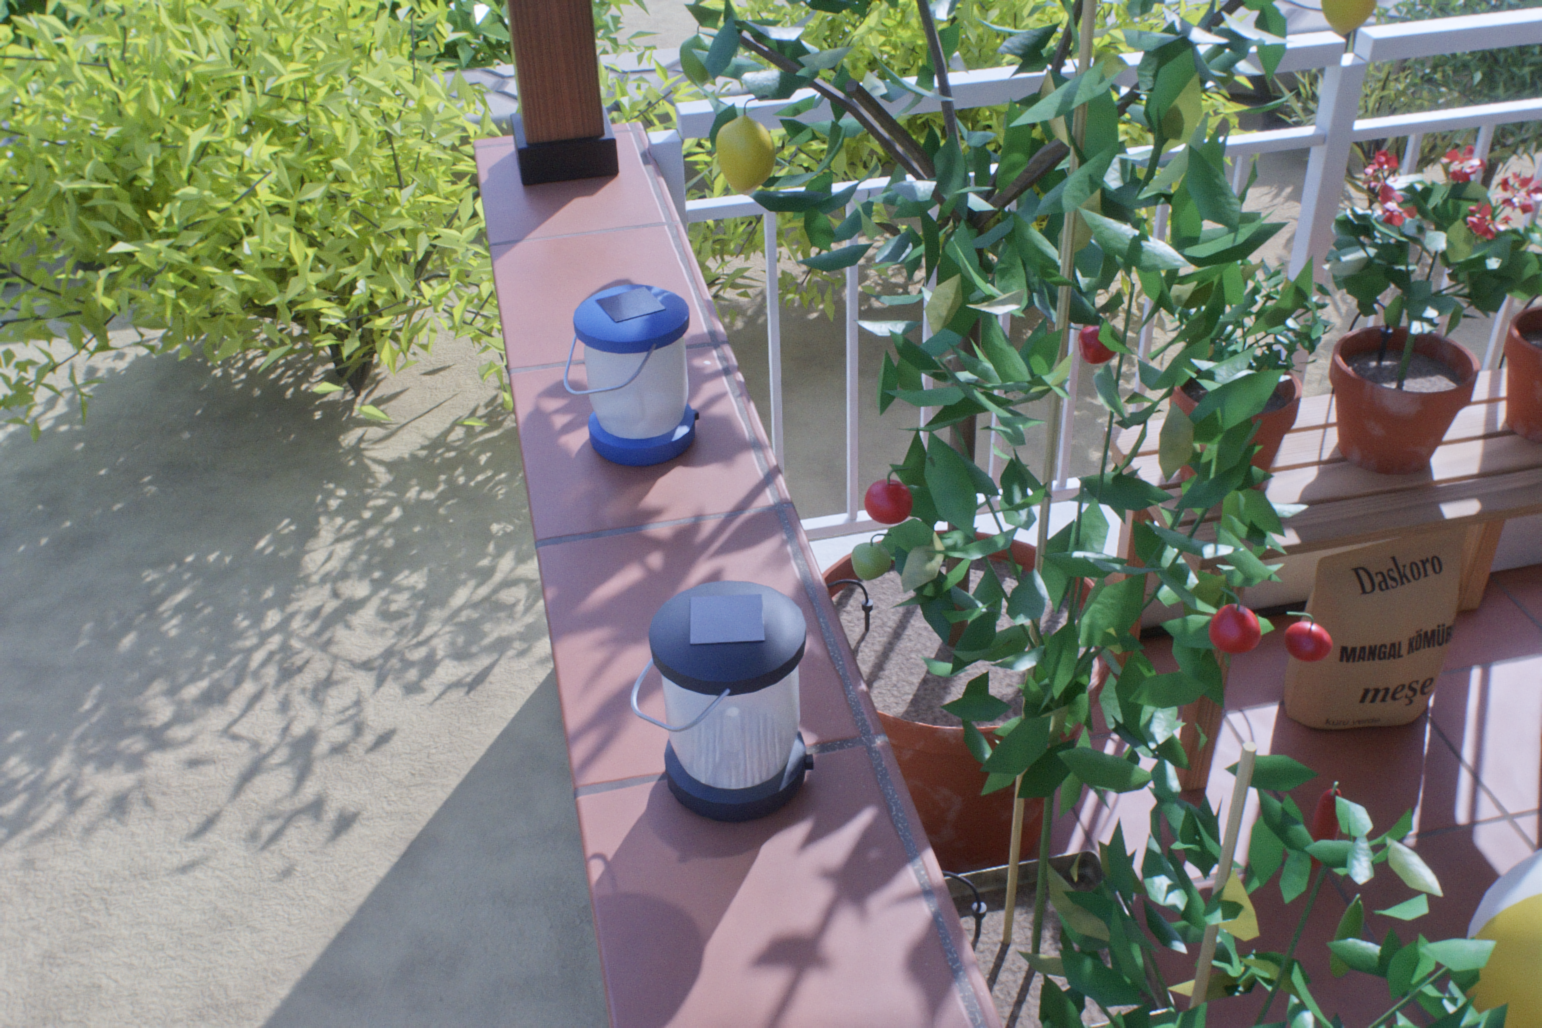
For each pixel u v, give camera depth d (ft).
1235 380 3.871
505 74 13.270
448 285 9.054
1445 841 7.175
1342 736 7.753
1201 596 4.290
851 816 3.459
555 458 4.681
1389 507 6.835
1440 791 7.430
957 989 3.074
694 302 5.472
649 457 4.602
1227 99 13.807
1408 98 11.996
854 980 3.099
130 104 8.404
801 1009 3.047
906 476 4.345
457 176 12.661
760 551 4.270
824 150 10.729
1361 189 12.597
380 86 8.694
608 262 5.750
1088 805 7.425
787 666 3.240
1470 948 3.435
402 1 10.255
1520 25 7.083
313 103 9.305
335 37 10.783
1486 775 7.507
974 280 3.902
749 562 4.231
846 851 3.376
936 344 4.332
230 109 8.606
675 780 3.465
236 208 9.007
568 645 3.968
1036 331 4.564
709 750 3.335
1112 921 3.553
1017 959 5.636
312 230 9.579
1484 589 8.448
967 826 6.718
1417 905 3.329
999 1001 5.491
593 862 3.372
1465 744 7.681
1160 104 3.701
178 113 8.640
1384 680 7.563
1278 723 7.842
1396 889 6.955
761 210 6.808
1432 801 7.380
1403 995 4.089
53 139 8.802
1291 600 8.543
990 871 5.855
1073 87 3.700
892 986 3.085
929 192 4.775
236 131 8.836
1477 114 7.341
